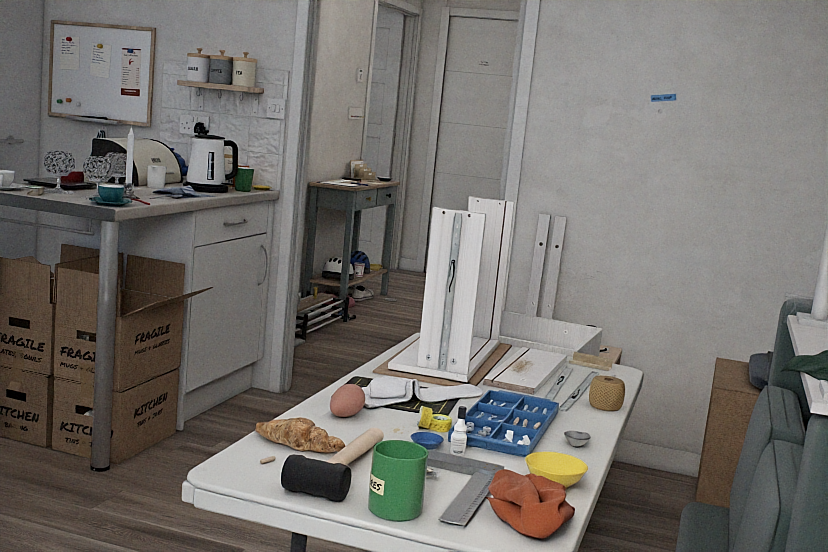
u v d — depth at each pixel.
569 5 3.730
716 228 3.670
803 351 2.131
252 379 4.402
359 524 1.385
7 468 3.247
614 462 3.889
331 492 1.420
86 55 4.436
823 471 1.727
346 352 5.172
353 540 1.394
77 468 3.306
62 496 3.076
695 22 3.593
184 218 3.620
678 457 3.818
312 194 6.024
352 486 1.506
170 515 3.020
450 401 1.984
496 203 2.422
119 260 3.680
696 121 3.640
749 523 2.177
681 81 3.638
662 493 3.607
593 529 3.227
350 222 5.969
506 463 1.670
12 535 2.786
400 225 7.837
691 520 2.908
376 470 1.394
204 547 2.833
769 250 3.620
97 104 4.453
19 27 4.351
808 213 3.559
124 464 3.382
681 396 3.798
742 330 3.691
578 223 3.834
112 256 3.176
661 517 3.382
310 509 1.410
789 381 2.941
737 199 3.632
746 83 3.566
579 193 3.817
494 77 7.490
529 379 2.162
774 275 3.626
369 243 7.882
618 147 3.745
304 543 1.526
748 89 3.567
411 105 7.663
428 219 7.793
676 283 3.745
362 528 1.389
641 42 3.664
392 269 7.889
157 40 4.321
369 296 6.606
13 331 3.437
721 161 3.631
